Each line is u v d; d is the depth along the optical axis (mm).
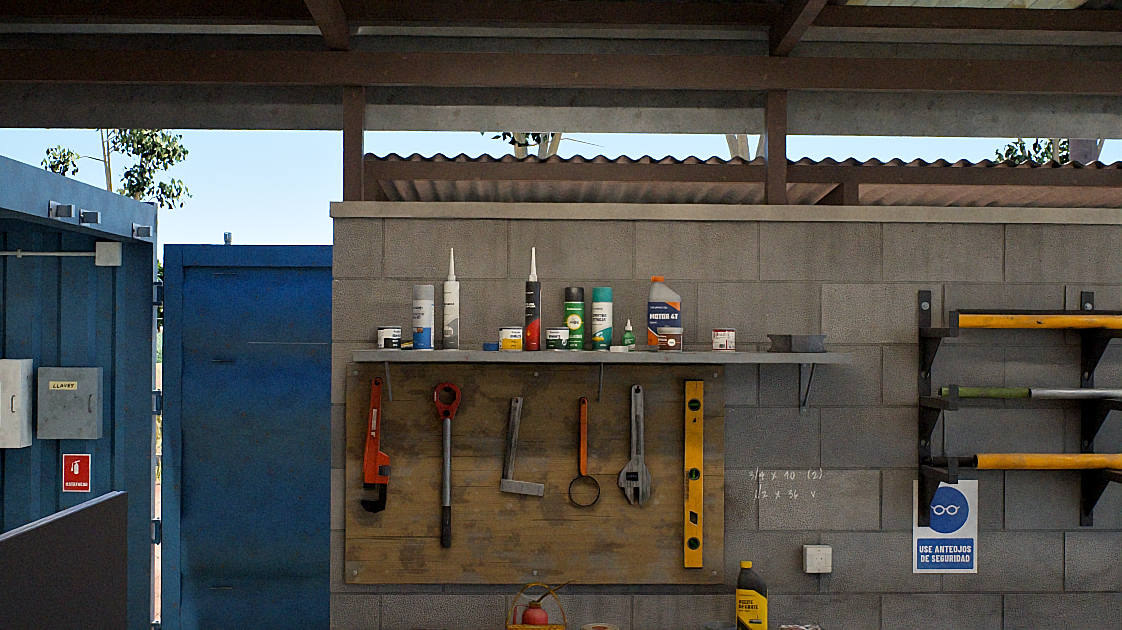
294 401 6354
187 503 6367
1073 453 4031
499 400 3963
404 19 3946
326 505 6386
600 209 3987
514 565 3958
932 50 4175
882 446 4014
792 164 4218
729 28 4120
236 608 6334
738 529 3999
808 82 3969
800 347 3788
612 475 3970
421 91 4128
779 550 4002
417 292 3794
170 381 6333
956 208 4018
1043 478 4025
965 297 4026
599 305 3902
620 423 3973
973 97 4177
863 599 4006
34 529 1791
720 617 3992
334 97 4120
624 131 4144
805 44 4164
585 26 4107
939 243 4027
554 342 3823
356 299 3974
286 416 6352
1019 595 4020
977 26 3981
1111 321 3918
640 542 3970
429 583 3951
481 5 3934
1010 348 4029
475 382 3962
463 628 3971
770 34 4007
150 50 3914
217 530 6336
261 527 6342
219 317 6349
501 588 3976
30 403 6336
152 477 6396
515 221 3990
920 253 4025
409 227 3980
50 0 3898
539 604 3872
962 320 3905
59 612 1886
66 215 5062
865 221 4012
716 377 3983
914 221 4014
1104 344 3907
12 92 4091
